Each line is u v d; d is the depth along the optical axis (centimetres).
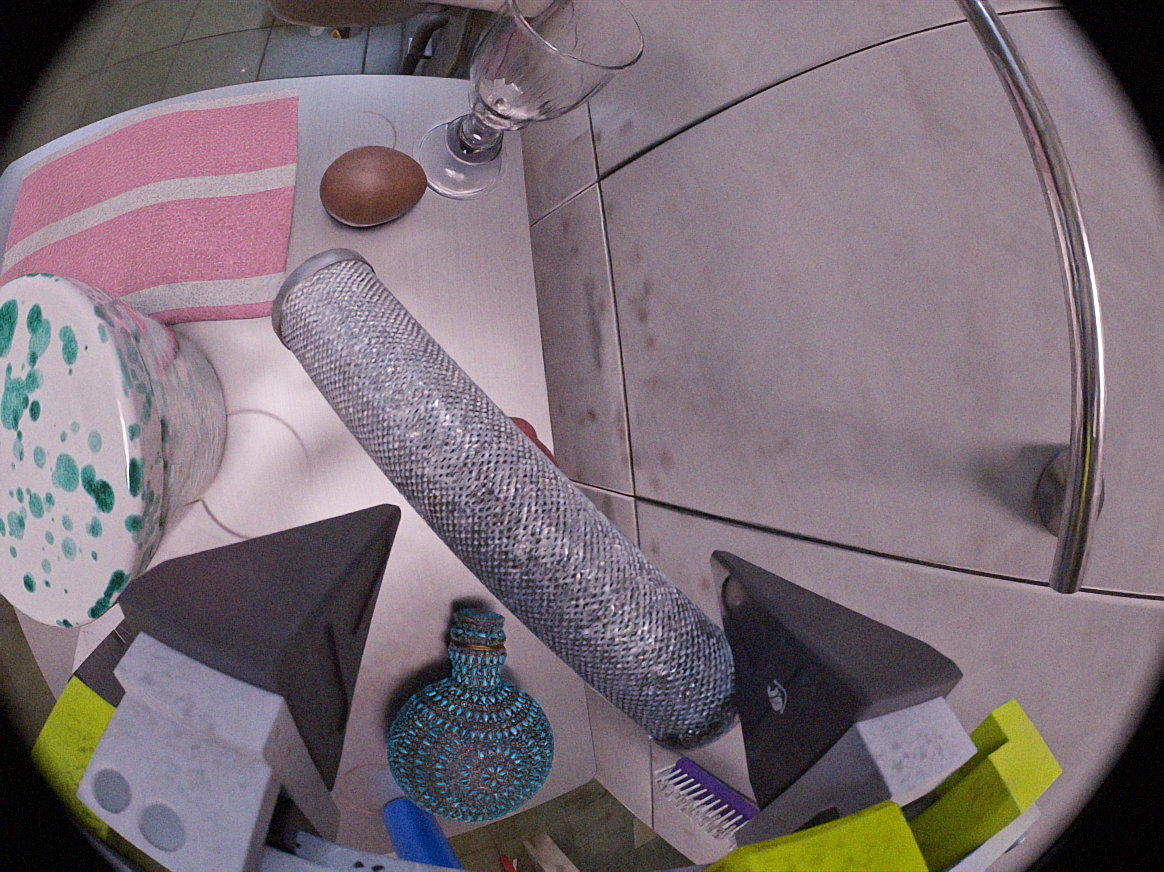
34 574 6.9
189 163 21.4
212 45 62.0
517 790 28.0
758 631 7.9
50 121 33.4
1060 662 9.4
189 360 18.7
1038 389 11.4
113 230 18.5
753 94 20.3
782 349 22.9
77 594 8.2
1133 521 7.0
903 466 17.7
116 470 9.6
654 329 31.2
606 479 39.1
